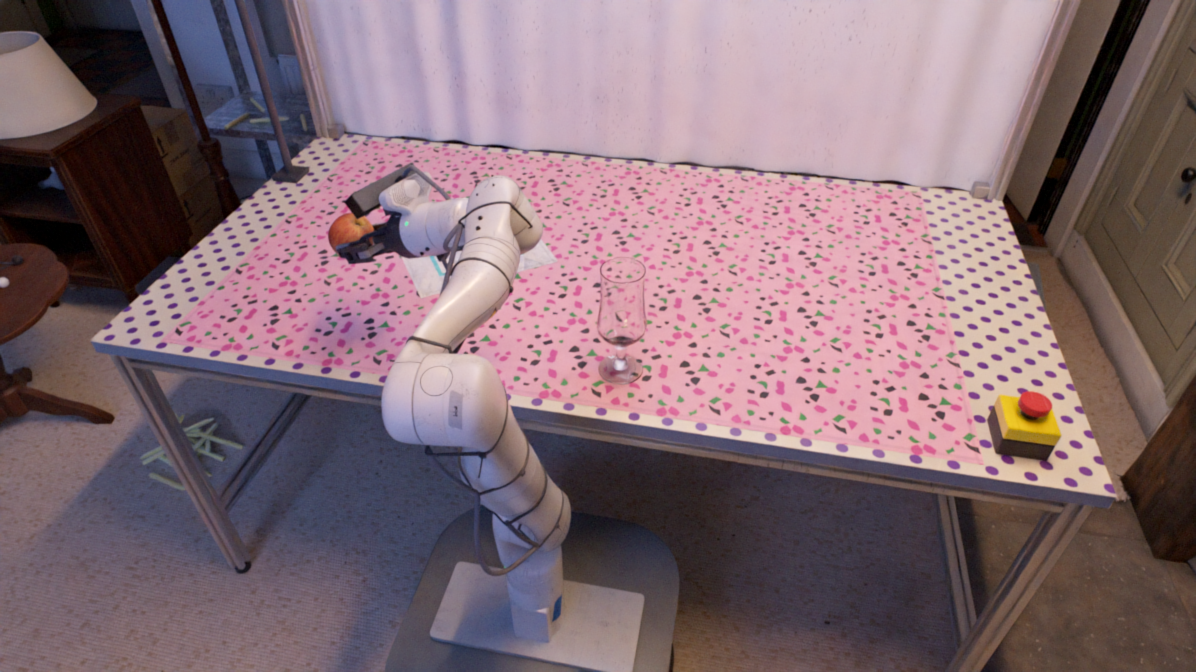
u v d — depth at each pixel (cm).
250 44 149.3
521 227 94.7
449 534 144.0
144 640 159.8
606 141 172.6
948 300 132.0
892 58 148.4
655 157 172.6
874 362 119.8
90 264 241.5
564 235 149.2
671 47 155.6
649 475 192.6
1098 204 245.9
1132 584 167.7
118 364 130.0
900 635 159.1
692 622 161.8
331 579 170.5
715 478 191.7
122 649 158.3
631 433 111.6
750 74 157.2
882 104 154.5
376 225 117.4
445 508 185.3
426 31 165.6
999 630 124.9
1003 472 102.6
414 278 138.3
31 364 227.5
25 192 234.9
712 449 112.5
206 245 147.8
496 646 125.8
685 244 146.3
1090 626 160.2
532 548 102.9
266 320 129.4
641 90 163.9
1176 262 202.8
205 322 129.1
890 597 165.8
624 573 137.2
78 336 237.4
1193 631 159.2
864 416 110.8
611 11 154.0
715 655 156.1
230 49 251.3
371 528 181.0
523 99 170.2
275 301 133.5
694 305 131.5
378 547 176.9
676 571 137.4
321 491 189.7
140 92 387.0
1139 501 181.2
